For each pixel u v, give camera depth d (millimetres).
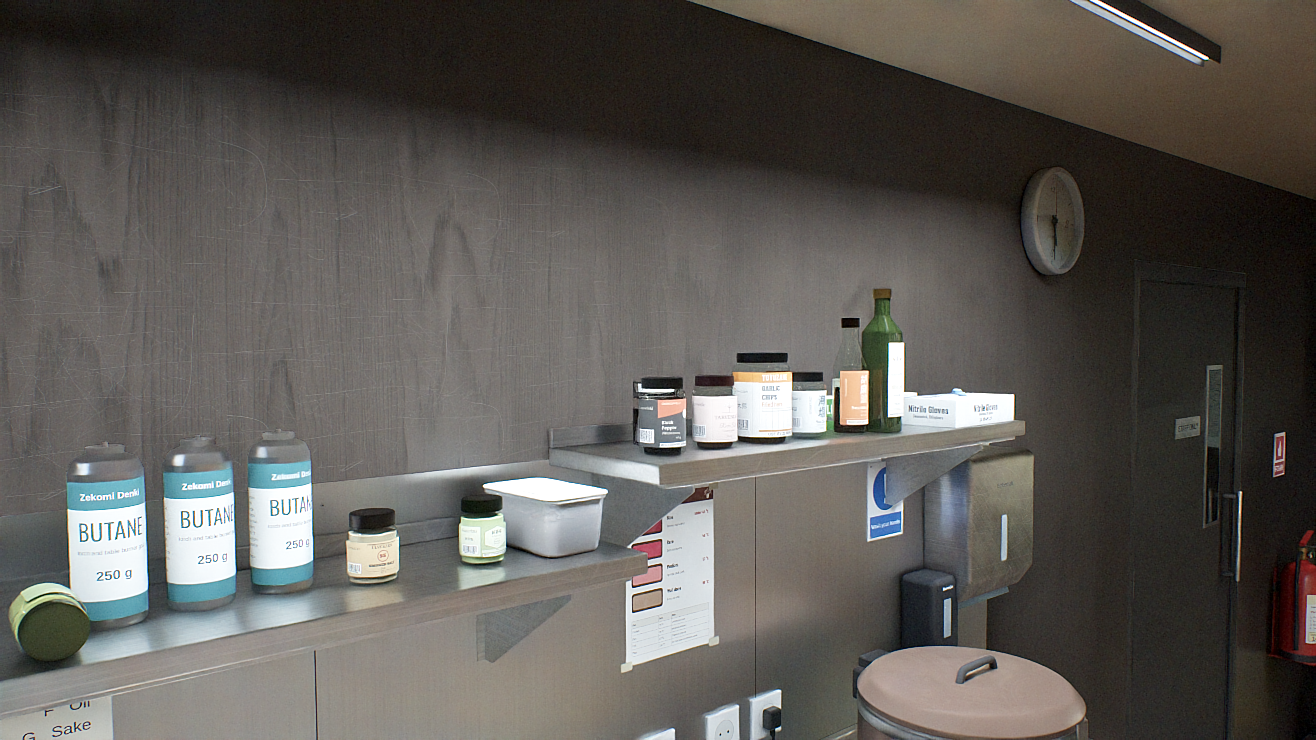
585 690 1538
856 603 2009
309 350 1222
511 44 1404
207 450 993
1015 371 2417
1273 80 2159
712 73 1677
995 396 1848
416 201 1313
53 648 822
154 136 1095
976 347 2290
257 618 962
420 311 1323
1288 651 3775
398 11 1286
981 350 2305
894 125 2039
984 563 2104
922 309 2133
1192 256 3165
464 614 1087
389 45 1279
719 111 1692
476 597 1083
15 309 1013
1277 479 3840
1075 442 2652
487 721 1418
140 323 1092
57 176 1033
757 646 1808
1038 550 2532
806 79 1844
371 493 1284
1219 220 3315
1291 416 3931
